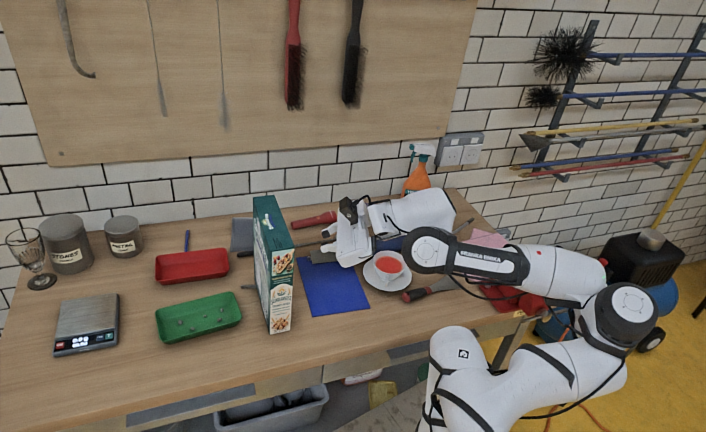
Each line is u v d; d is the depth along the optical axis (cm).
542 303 125.3
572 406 83.3
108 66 116.3
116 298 118.0
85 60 113.7
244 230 148.0
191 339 113.0
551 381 81.8
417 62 146.2
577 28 149.5
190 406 109.8
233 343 113.2
